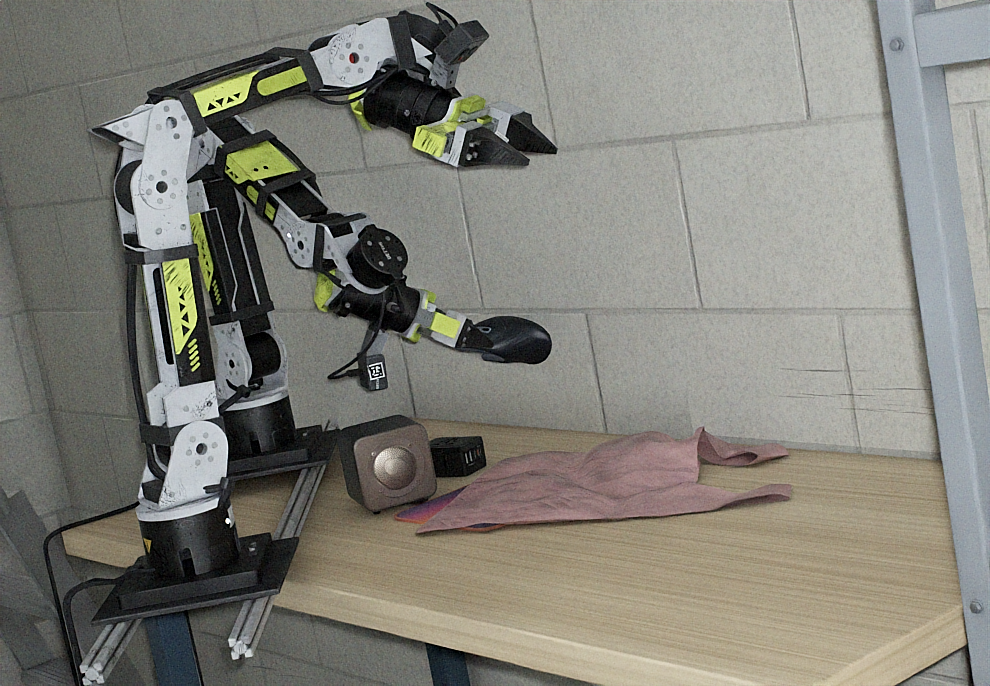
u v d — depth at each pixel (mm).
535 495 1934
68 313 3372
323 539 1982
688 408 2123
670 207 2060
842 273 1887
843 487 1807
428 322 2091
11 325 3504
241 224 2292
